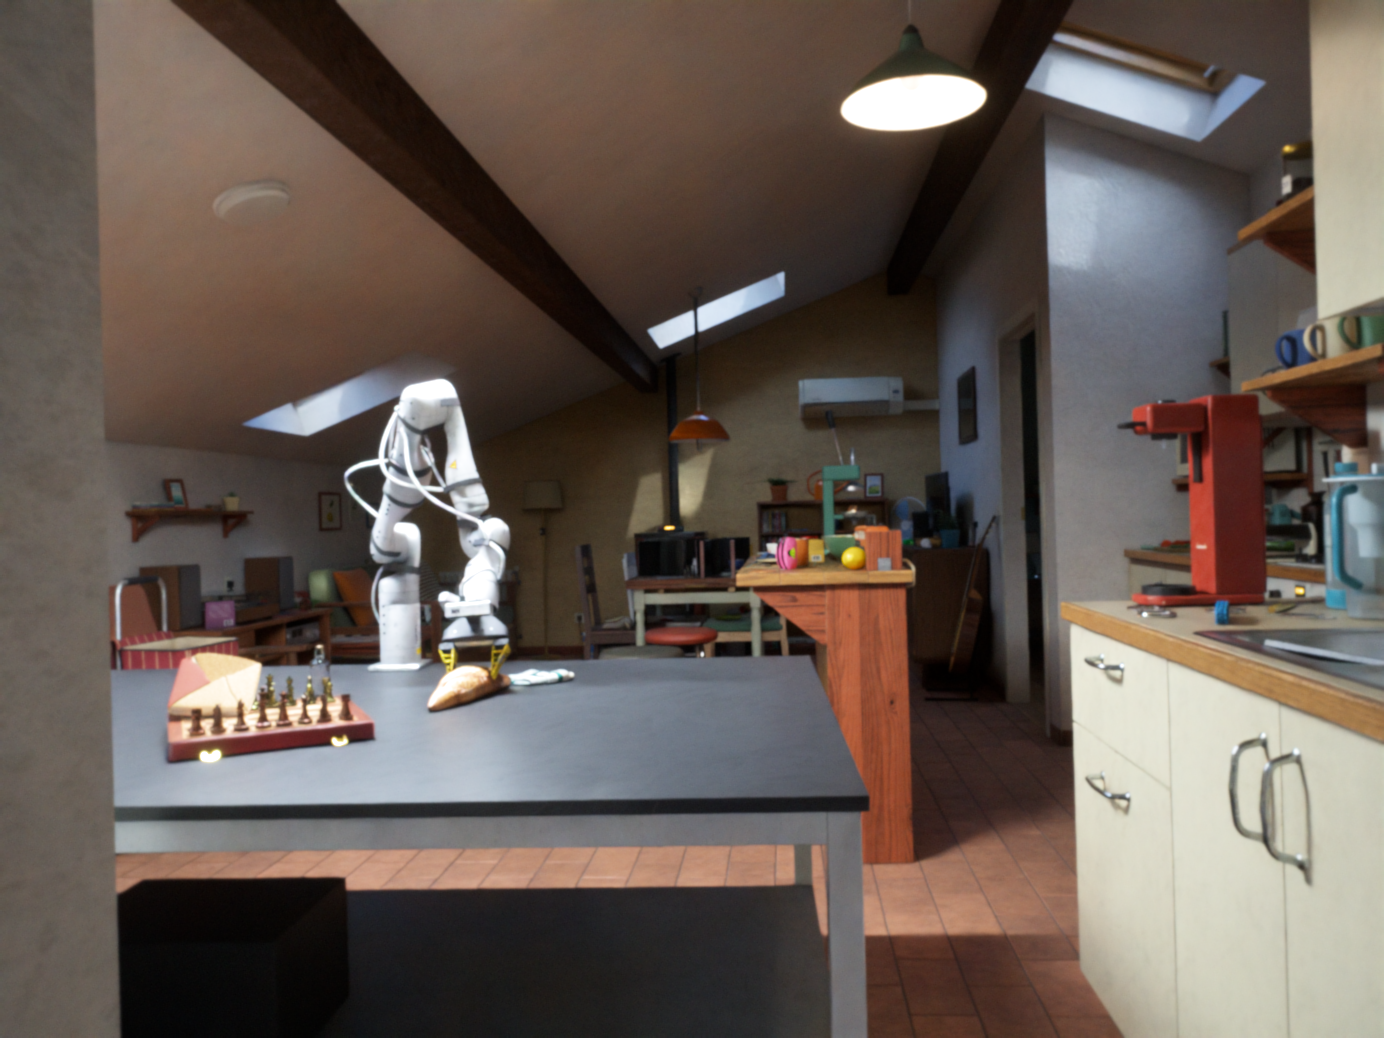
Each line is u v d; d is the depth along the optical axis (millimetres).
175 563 5464
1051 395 5014
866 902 3080
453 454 2322
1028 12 3743
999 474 6213
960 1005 2428
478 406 7459
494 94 3213
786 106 4259
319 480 7187
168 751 1614
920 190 6486
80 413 477
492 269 4757
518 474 8866
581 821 1342
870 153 5332
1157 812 1830
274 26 2168
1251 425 2180
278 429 5979
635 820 1338
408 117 2948
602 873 3392
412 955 2205
